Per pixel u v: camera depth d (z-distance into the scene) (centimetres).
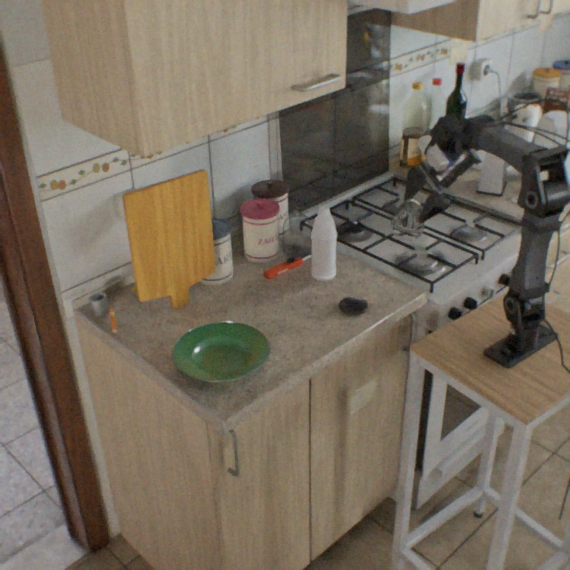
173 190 174.1
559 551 213.4
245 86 161.8
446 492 249.8
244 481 176.4
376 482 225.8
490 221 231.6
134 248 174.2
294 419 181.1
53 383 195.5
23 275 177.9
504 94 300.5
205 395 162.1
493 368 169.2
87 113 159.9
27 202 170.2
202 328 176.7
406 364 210.3
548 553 228.9
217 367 168.9
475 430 243.5
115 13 137.3
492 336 179.2
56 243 181.4
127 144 152.7
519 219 227.0
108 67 146.4
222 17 150.6
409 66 250.7
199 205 180.6
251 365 165.2
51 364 192.5
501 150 160.3
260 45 160.3
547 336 177.0
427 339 178.8
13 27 154.4
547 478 254.0
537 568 224.5
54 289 184.7
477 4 210.9
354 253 217.1
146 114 146.8
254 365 164.9
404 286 196.6
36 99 163.8
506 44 287.4
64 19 151.5
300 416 182.5
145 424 186.4
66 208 179.6
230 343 175.0
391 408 214.2
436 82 251.7
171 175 198.0
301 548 208.7
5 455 268.6
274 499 188.8
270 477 183.6
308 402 182.6
